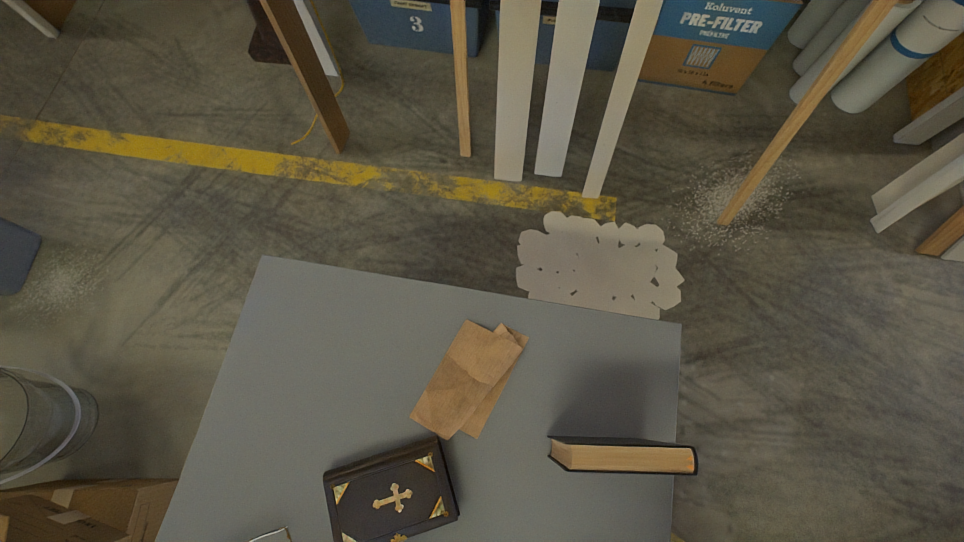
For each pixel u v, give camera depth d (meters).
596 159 1.510
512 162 1.616
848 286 1.560
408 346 0.759
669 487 0.686
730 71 1.708
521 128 1.480
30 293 1.576
